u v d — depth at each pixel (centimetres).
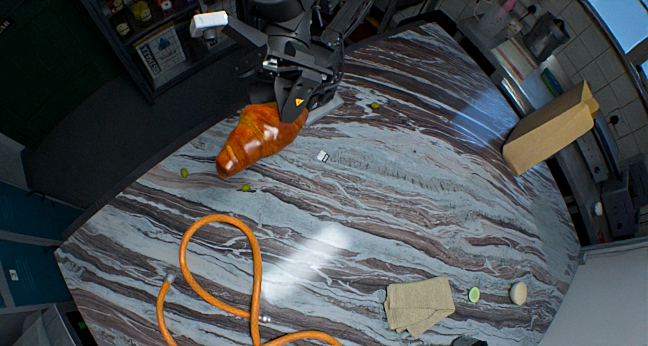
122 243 58.4
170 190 60.5
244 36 24.9
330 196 60.7
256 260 55.8
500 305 56.6
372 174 61.8
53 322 58.4
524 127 53.6
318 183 61.2
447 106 65.9
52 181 153.0
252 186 60.9
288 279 57.7
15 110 117.6
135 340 54.8
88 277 56.8
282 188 60.9
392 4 101.0
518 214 60.9
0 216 63.0
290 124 28.6
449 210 60.7
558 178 110.4
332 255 58.6
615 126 50.5
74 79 138.2
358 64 67.3
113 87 165.2
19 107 118.8
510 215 60.8
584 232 101.0
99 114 161.3
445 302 53.1
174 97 162.9
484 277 57.9
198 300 56.7
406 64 68.1
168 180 60.9
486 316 56.2
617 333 24.8
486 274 58.0
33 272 69.2
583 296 47.3
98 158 155.6
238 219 58.4
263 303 56.8
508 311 56.2
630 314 22.7
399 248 59.0
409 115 64.8
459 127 64.9
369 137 63.4
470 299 56.6
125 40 104.1
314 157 62.2
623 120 43.2
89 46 125.4
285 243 58.9
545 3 53.0
